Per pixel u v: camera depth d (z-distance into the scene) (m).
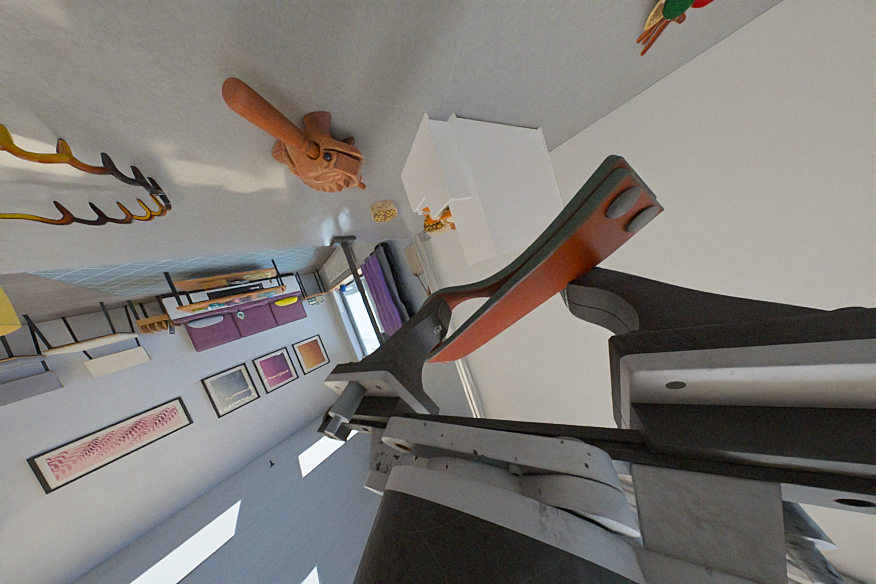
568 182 0.433
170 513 2.493
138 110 0.144
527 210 0.301
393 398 0.077
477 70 0.200
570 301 0.089
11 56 0.106
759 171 0.282
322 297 3.881
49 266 0.272
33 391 2.017
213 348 2.984
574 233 0.059
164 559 1.946
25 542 1.925
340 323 4.236
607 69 0.256
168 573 1.800
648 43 0.232
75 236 0.237
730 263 0.321
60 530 2.041
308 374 3.755
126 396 2.426
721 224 0.316
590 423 0.557
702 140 0.305
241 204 0.278
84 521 2.130
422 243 0.781
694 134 0.309
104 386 2.340
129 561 2.062
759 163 0.280
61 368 2.187
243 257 2.222
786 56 0.248
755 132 0.275
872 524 0.303
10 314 1.229
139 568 1.951
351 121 0.209
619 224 0.062
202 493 2.687
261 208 0.301
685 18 0.213
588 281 0.079
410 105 0.213
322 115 0.188
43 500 2.011
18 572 1.884
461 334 0.107
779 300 0.301
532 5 0.161
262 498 2.295
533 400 0.668
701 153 0.309
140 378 2.514
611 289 0.069
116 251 0.288
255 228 0.350
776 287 0.299
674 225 0.349
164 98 0.143
